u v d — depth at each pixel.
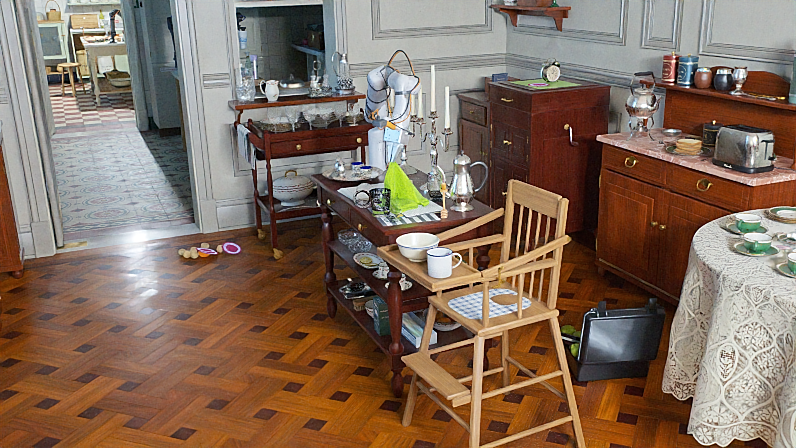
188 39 5.162
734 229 2.993
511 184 2.971
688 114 4.314
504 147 4.973
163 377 3.587
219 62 5.296
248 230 5.579
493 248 5.100
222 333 4.003
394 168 3.285
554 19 5.287
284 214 4.938
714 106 4.136
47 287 4.658
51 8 13.204
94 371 3.660
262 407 3.317
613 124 5.029
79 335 4.029
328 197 3.809
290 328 4.038
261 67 8.983
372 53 5.694
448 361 3.659
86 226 5.762
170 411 3.309
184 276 4.767
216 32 5.237
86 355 3.816
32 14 8.711
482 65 6.052
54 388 3.522
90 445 3.090
